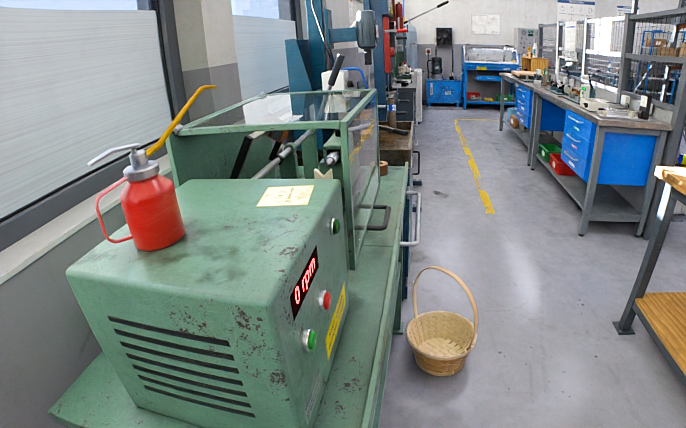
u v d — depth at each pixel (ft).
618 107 8.204
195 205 1.839
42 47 2.000
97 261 1.367
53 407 1.618
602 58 21.203
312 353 1.566
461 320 5.450
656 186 7.107
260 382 1.296
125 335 1.373
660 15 6.513
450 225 9.106
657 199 7.080
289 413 1.353
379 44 8.264
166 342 1.317
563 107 9.050
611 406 3.967
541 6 20.821
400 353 5.474
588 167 7.537
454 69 24.005
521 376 4.758
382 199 3.978
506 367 4.958
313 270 1.554
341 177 3.781
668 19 6.730
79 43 2.305
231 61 3.927
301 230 1.518
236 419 1.466
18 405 1.540
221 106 3.800
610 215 7.668
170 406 1.563
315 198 1.812
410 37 22.200
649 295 4.839
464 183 11.578
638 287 4.771
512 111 16.400
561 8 20.519
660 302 4.649
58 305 1.872
